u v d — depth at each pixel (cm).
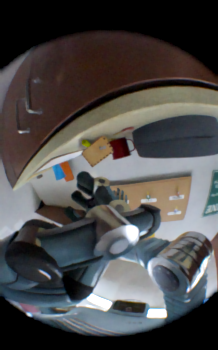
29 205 113.6
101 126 10.4
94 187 8.2
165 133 12.5
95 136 15.9
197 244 6.0
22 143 19.4
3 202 71.9
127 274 96.7
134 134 21.1
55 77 6.8
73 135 11.8
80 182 8.8
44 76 6.5
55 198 101.4
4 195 75.2
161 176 43.7
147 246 13.9
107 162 52.9
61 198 94.3
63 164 57.3
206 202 34.4
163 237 63.2
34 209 120.8
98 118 9.4
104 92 7.3
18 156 24.8
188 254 5.5
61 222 73.6
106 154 18.9
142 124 14.6
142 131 17.0
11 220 77.8
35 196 127.1
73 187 75.9
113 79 5.9
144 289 59.9
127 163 48.5
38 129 14.0
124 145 31.8
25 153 20.7
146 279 76.2
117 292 66.9
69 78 6.8
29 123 14.3
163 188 44.1
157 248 12.0
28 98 7.6
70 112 10.1
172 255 6.6
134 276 89.1
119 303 13.3
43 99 9.9
